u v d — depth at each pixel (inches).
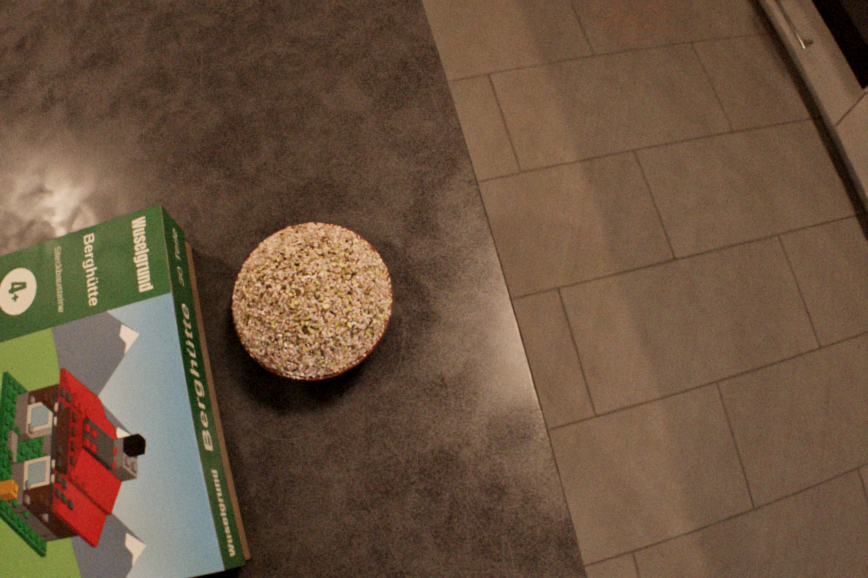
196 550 16.59
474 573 19.42
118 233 19.46
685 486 53.94
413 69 25.02
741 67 67.45
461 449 20.62
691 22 69.35
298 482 20.29
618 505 53.56
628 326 58.41
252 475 20.35
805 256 60.49
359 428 20.83
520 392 21.17
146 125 24.40
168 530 16.74
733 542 52.33
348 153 23.87
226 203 23.29
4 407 17.73
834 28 55.22
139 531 16.71
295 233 20.00
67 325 18.54
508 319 21.92
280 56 25.30
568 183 62.83
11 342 18.37
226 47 25.51
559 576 19.36
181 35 25.79
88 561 16.40
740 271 60.02
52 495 16.95
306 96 24.67
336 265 19.15
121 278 19.00
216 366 21.45
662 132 64.65
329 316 18.57
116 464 17.28
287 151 23.92
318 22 25.82
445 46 67.88
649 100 65.85
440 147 23.92
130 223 19.56
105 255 19.24
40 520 16.71
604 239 61.01
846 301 59.01
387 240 22.80
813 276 59.83
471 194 23.33
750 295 59.27
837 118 59.70
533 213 61.84
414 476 20.36
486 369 21.41
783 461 54.39
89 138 24.28
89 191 23.54
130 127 24.39
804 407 55.88
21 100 25.01
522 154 63.76
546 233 61.20
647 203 62.18
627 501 53.65
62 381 18.00
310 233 19.99
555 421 55.86
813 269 60.06
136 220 19.59
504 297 22.16
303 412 20.99
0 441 17.40
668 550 52.28
